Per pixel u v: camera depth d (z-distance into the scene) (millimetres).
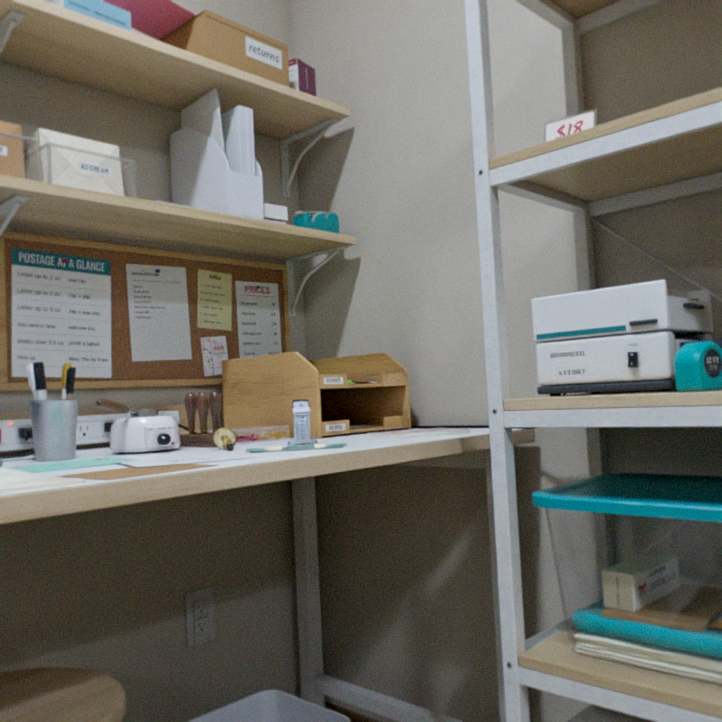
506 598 1035
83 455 1189
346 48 1734
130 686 1441
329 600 1774
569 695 969
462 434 1252
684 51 1189
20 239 1333
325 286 1784
